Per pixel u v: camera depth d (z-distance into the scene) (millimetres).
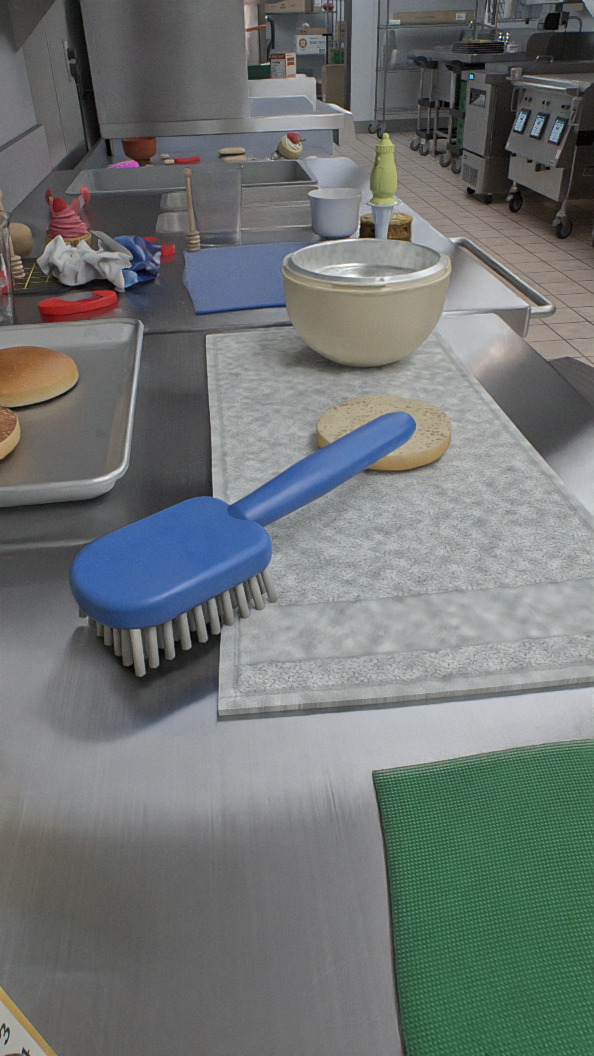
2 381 618
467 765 313
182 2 2495
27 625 398
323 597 404
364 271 703
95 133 2908
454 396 615
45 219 1317
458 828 289
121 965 251
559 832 287
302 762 319
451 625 382
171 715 343
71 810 302
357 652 368
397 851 282
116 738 332
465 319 785
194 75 2616
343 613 393
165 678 362
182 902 269
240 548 371
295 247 1095
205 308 868
